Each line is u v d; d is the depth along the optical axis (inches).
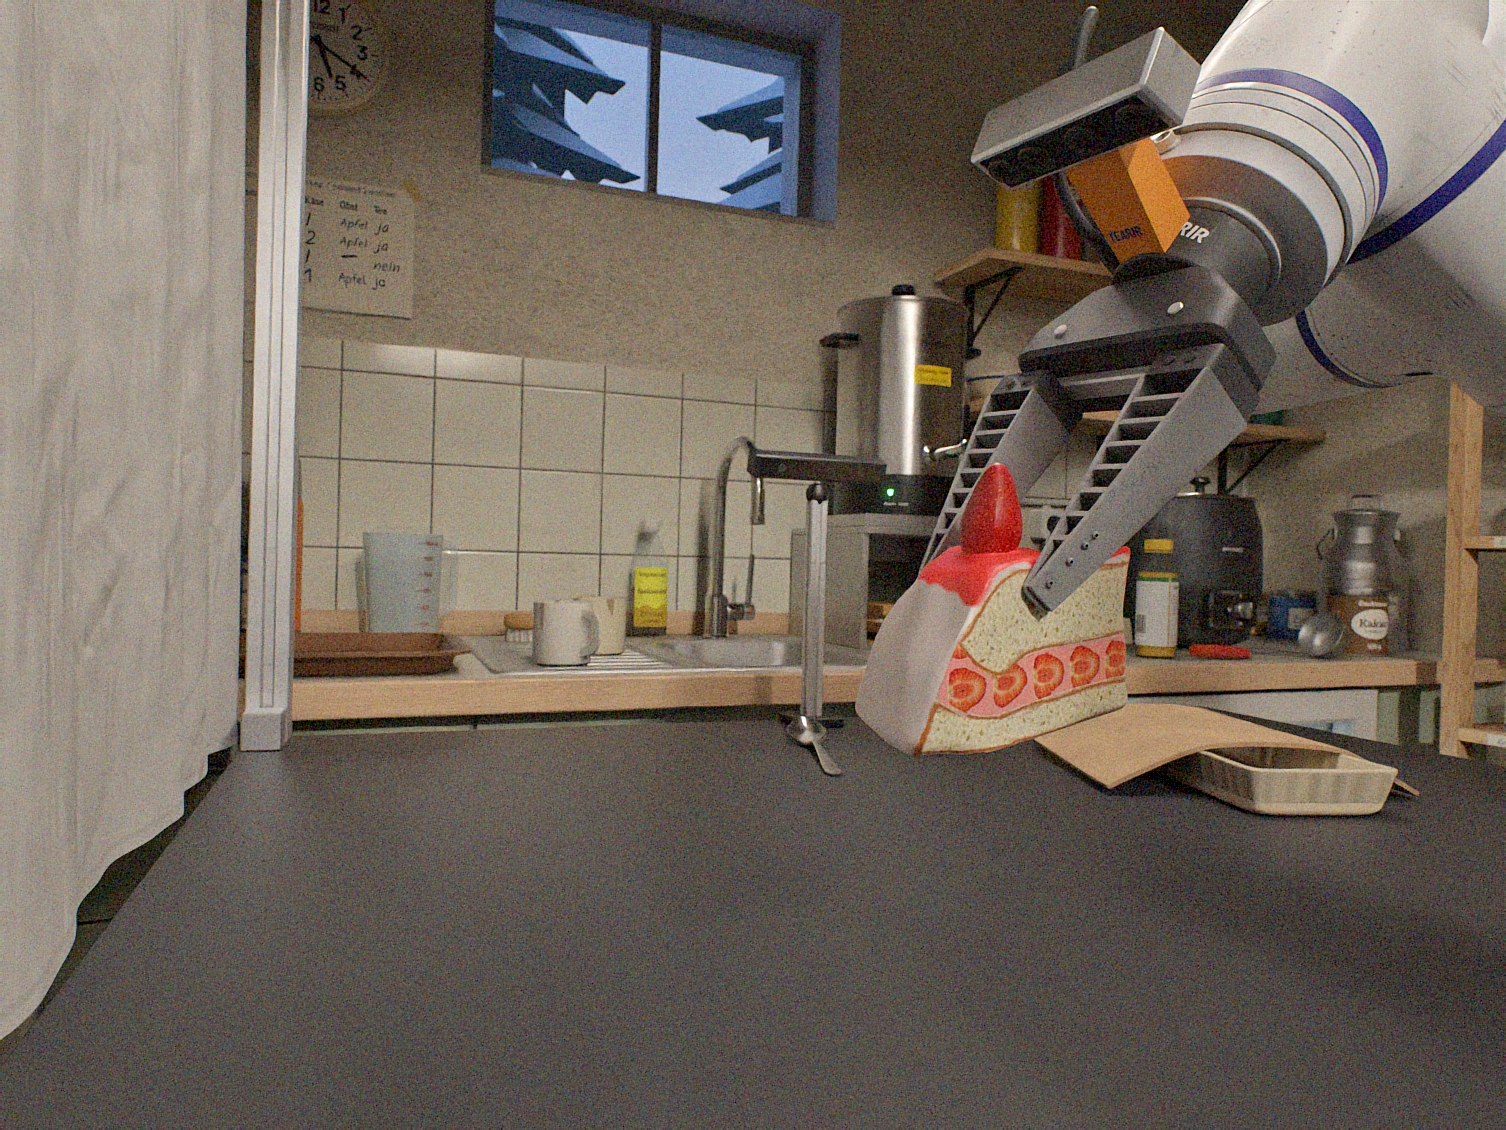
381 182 67.50
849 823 29.65
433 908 21.78
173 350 26.95
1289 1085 15.30
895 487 68.84
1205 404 13.91
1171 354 14.60
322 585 66.15
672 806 31.07
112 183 22.00
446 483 68.92
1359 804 31.83
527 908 21.93
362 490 66.96
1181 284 15.32
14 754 15.70
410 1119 13.75
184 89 28.61
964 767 38.11
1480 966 20.14
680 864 25.32
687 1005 17.44
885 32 81.28
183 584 30.53
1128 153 15.17
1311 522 89.59
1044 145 15.44
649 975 18.64
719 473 70.41
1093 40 87.79
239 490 38.04
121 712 24.34
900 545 81.00
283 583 39.14
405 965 18.78
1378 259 17.99
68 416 19.67
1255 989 18.75
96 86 21.02
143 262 24.24
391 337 67.89
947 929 21.37
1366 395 84.93
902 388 68.75
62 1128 13.32
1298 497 90.90
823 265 79.58
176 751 27.94
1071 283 81.65
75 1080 14.51
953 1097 14.69
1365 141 15.64
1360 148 15.60
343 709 44.40
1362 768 33.25
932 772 37.06
